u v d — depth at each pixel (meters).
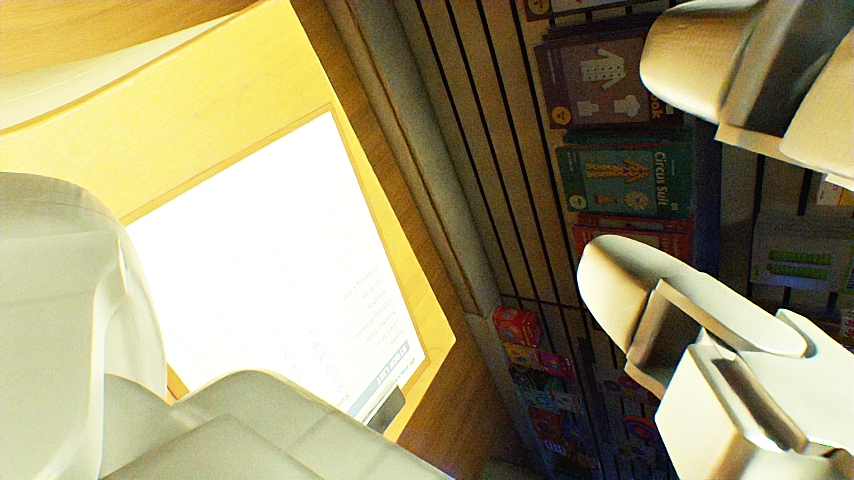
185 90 0.311
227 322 0.347
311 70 0.390
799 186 1.262
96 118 0.272
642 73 0.109
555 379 2.497
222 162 0.333
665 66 0.098
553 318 2.214
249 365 0.365
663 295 0.103
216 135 0.331
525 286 2.152
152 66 0.293
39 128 0.254
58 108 0.276
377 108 1.631
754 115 0.085
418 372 0.548
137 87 0.287
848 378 0.080
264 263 0.367
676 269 0.110
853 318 1.382
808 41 0.080
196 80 0.316
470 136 1.707
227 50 0.331
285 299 0.386
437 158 1.764
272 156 0.363
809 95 0.067
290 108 0.377
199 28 0.405
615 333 0.116
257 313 0.366
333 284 0.426
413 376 0.541
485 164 1.763
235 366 0.356
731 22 0.084
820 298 1.461
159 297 0.306
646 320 0.108
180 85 0.308
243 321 0.357
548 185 1.685
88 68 0.467
